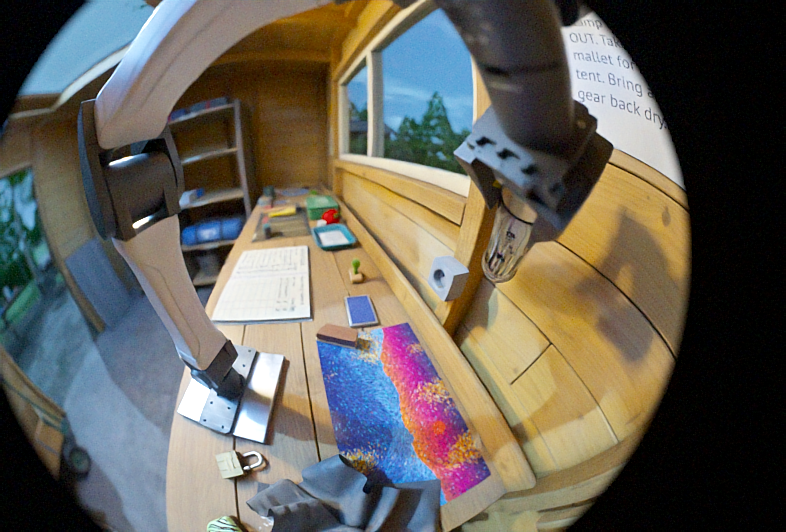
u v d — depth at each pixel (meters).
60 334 0.803
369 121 0.719
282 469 0.198
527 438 0.155
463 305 0.376
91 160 0.059
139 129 0.084
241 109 1.225
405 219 0.652
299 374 0.369
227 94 1.448
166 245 0.148
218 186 1.936
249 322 0.486
